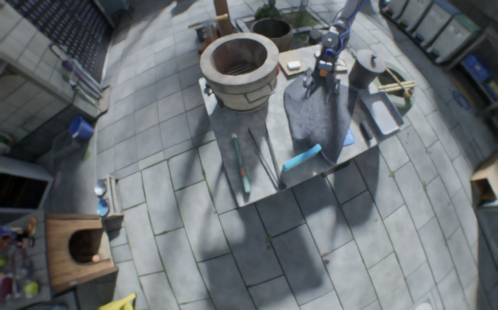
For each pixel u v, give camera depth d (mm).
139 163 1371
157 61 1829
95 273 810
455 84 1635
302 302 966
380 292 937
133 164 1369
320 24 1942
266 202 1242
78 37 1404
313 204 1224
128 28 2241
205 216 1213
